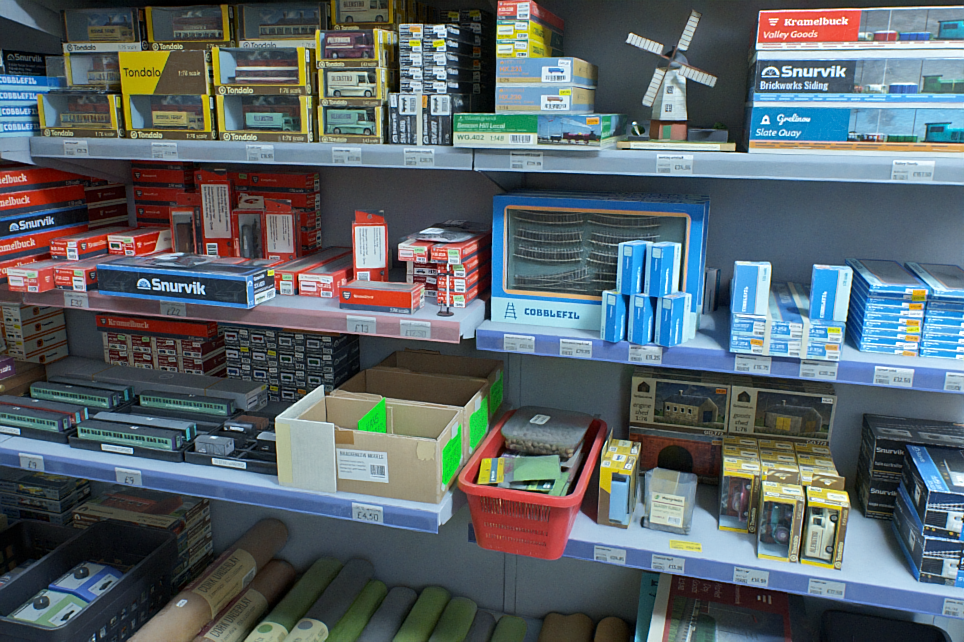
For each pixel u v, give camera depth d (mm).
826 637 1661
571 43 1737
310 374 1931
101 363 2069
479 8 1773
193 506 2221
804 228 1697
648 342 1489
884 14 1244
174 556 2017
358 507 1488
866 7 1569
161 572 1971
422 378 1794
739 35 1643
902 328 1420
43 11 1753
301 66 1540
